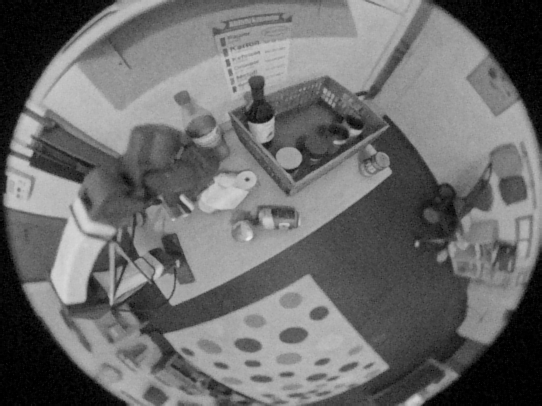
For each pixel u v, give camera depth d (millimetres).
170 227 511
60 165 147
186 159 276
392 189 1485
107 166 142
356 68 537
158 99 287
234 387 935
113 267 146
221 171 550
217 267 490
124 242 832
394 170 1527
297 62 401
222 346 1139
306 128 580
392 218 1428
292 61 389
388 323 1191
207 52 237
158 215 518
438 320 1113
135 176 157
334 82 452
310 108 601
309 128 581
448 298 1191
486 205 599
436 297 1219
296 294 1287
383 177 557
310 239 1388
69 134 135
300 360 1108
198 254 497
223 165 554
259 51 298
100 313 117
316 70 477
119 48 88
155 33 112
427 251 1357
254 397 866
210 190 414
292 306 1263
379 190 1480
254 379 1009
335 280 1317
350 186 547
